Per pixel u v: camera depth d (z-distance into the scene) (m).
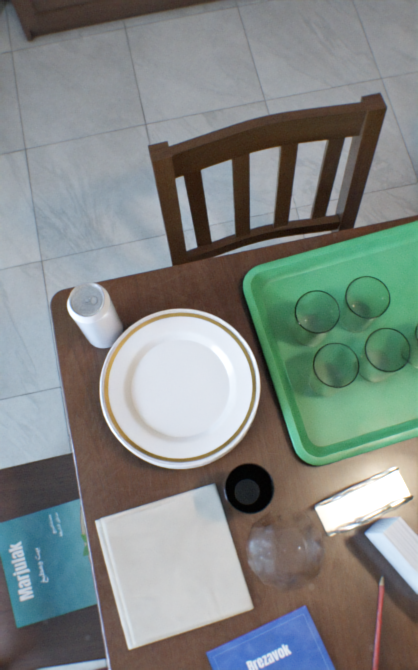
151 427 1.080
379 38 2.246
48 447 1.873
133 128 2.165
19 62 2.255
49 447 1.873
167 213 1.230
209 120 2.167
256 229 1.422
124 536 1.065
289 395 1.121
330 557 1.052
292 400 1.120
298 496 1.081
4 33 2.293
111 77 2.226
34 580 1.336
